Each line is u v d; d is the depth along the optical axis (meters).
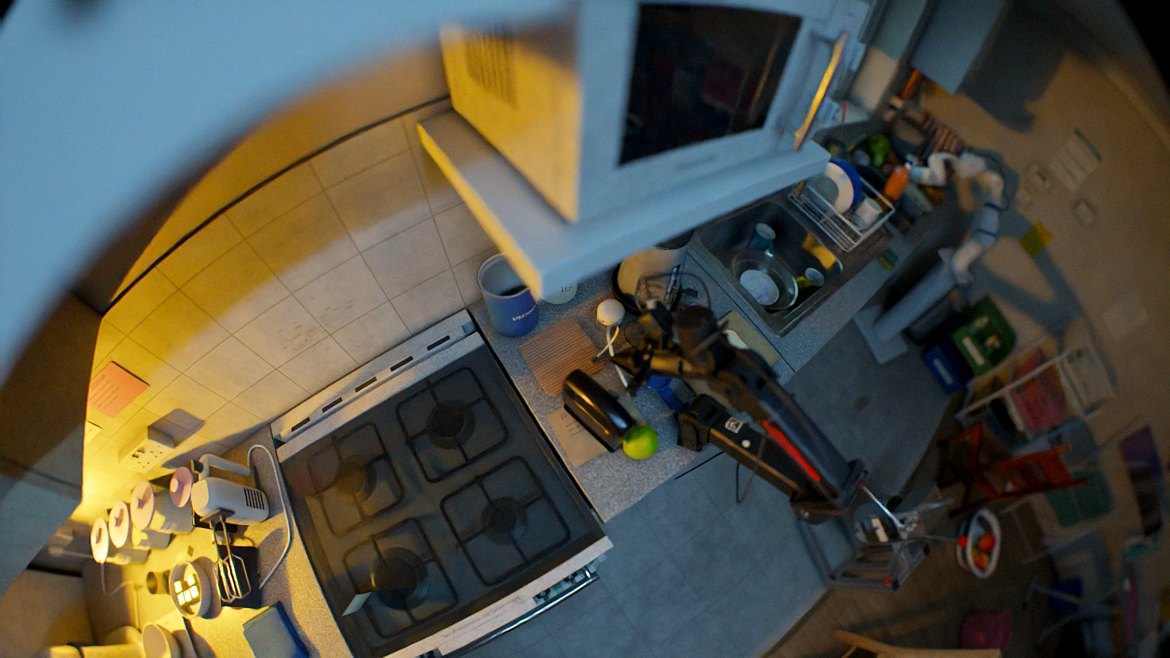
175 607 0.508
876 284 0.984
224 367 0.556
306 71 0.062
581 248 0.348
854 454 1.634
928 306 1.538
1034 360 1.138
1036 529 1.260
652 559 1.451
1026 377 1.118
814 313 0.918
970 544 1.214
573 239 0.353
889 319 1.816
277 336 0.603
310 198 0.456
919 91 1.257
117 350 0.348
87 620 0.376
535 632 1.310
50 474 0.143
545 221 0.364
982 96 0.914
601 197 0.331
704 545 1.472
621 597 1.380
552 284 0.356
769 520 1.509
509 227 0.360
